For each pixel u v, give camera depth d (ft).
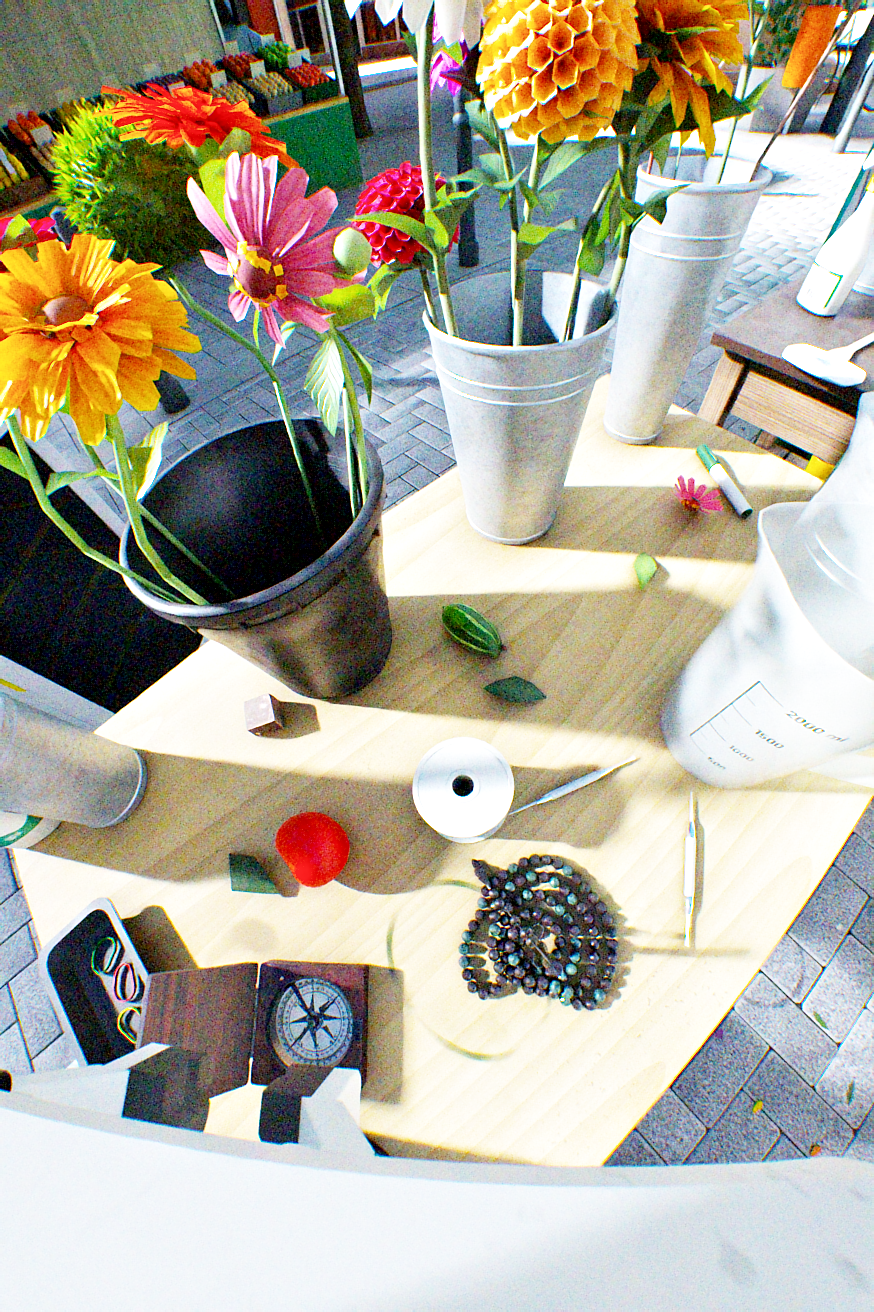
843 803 1.154
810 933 2.857
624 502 1.781
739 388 2.266
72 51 11.206
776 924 1.040
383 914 1.173
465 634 1.436
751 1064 2.546
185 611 0.816
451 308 0.946
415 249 0.907
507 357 0.990
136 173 0.540
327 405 0.705
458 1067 0.981
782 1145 2.318
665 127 0.675
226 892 1.235
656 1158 2.381
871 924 2.817
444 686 1.478
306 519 1.367
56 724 1.117
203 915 1.209
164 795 1.397
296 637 0.998
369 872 1.230
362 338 7.658
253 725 1.400
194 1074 0.254
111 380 0.365
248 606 0.808
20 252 0.352
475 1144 0.900
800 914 2.931
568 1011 1.014
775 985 2.750
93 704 3.103
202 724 1.507
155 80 10.051
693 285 1.296
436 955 1.111
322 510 1.332
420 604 1.640
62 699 2.833
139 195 0.556
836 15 10.865
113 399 0.364
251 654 1.072
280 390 1.000
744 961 1.012
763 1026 2.637
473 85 0.834
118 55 11.859
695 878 1.122
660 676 1.410
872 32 11.479
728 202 1.080
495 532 1.671
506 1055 0.983
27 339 0.351
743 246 8.531
